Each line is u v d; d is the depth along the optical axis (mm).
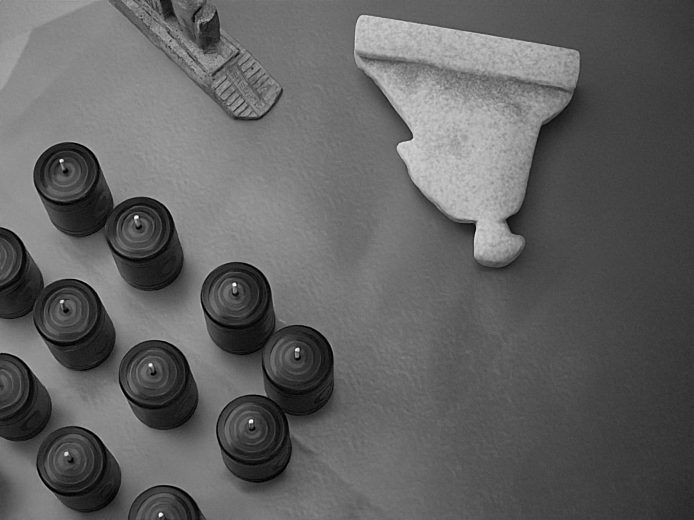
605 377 766
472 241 789
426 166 776
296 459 755
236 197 798
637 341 772
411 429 759
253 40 827
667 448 754
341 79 819
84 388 767
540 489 749
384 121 811
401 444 757
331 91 817
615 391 764
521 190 774
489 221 769
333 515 746
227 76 805
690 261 785
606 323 775
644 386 764
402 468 753
